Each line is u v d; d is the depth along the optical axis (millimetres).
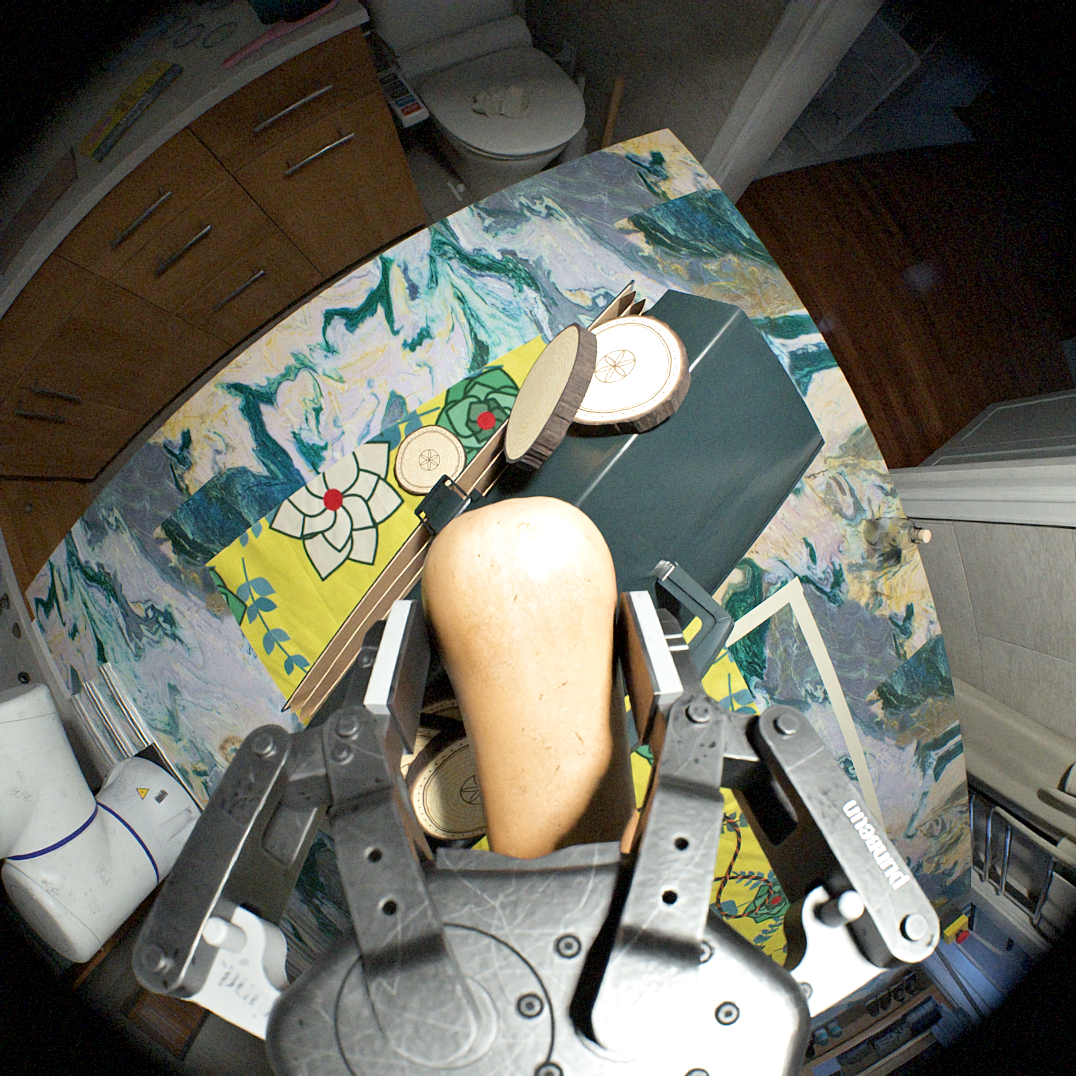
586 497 216
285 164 679
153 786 441
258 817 64
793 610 515
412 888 53
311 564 491
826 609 517
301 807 81
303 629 496
